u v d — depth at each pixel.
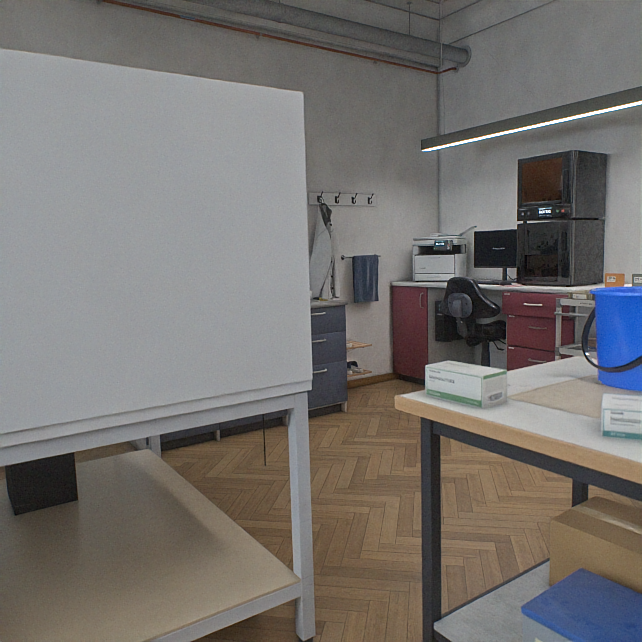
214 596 1.760
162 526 2.225
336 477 3.261
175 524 2.239
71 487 2.470
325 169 5.016
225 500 3.001
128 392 1.475
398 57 5.346
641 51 4.108
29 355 1.342
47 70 1.313
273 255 1.672
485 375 1.450
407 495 2.995
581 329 4.048
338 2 4.853
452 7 5.097
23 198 1.308
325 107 4.964
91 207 1.389
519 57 4.915
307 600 1.864
